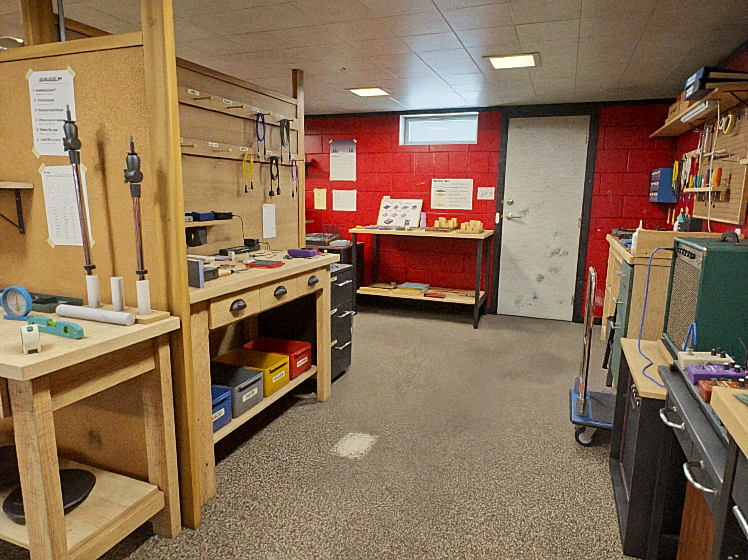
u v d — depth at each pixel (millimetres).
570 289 4642
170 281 1594
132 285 1667
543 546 1692
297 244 3503
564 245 4597
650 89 3777
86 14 2332
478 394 2966
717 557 819
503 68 3188
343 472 2120
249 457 2227
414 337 4114
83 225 1572
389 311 5000
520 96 4124
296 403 2801
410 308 5144
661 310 2551
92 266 1597
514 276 4810
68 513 1525
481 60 3029
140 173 1478
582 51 2807
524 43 2675
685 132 3793
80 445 1905
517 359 3606
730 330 1506
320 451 2288
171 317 1583
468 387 3071
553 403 2854
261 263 2270
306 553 1643
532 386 3102
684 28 2398
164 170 1528
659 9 2158
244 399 2215
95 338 1350
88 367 1362
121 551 1639
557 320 4744
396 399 2876
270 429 2491
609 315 3656
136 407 1758
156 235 1583
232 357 2651
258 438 2399
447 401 2859
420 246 5106
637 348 1979
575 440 2427
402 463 2197
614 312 3322
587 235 4497
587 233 4494
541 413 2721
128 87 1534
